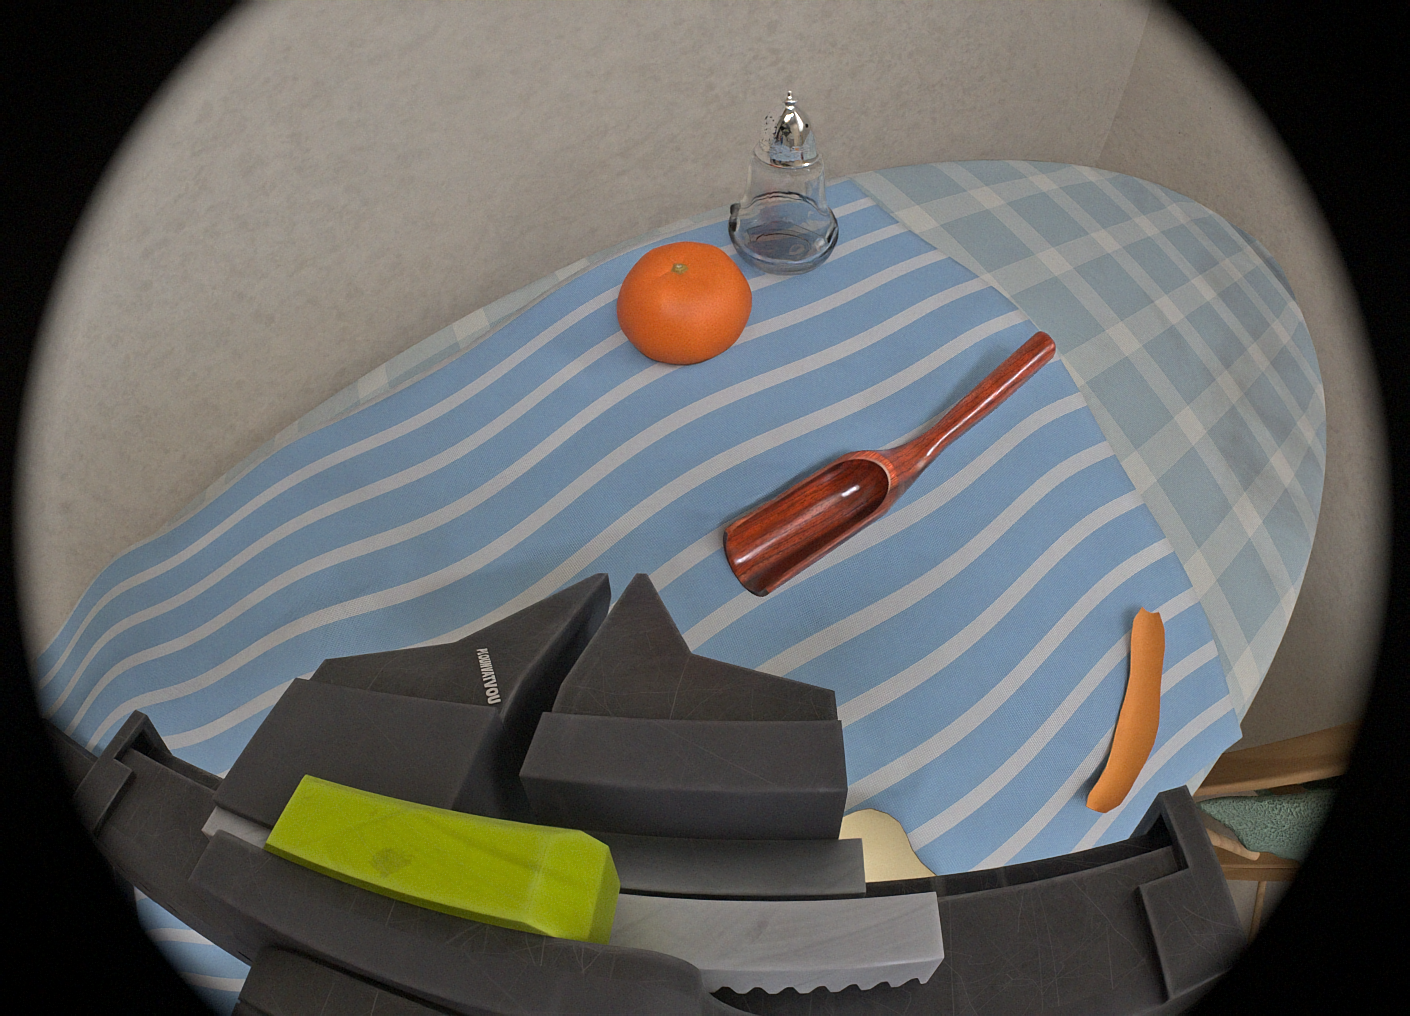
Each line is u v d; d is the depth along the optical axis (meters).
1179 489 0.219
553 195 0.307
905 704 0.196
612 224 0.346
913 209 0.286
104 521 0.267
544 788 0.068
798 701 0.080
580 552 0.224
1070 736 0.185
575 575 0.221
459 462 0.241
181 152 0.155
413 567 0.225
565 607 0.117
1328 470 0.373
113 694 0.207
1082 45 0.336
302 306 0.271
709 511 0.227
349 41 0.168
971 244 0.275
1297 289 0.334
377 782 0.065
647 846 0.069
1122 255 0.273
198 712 0.205
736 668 0.090
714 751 0.070
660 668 0.090
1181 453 0.225
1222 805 0.350
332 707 0.076
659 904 0.053
